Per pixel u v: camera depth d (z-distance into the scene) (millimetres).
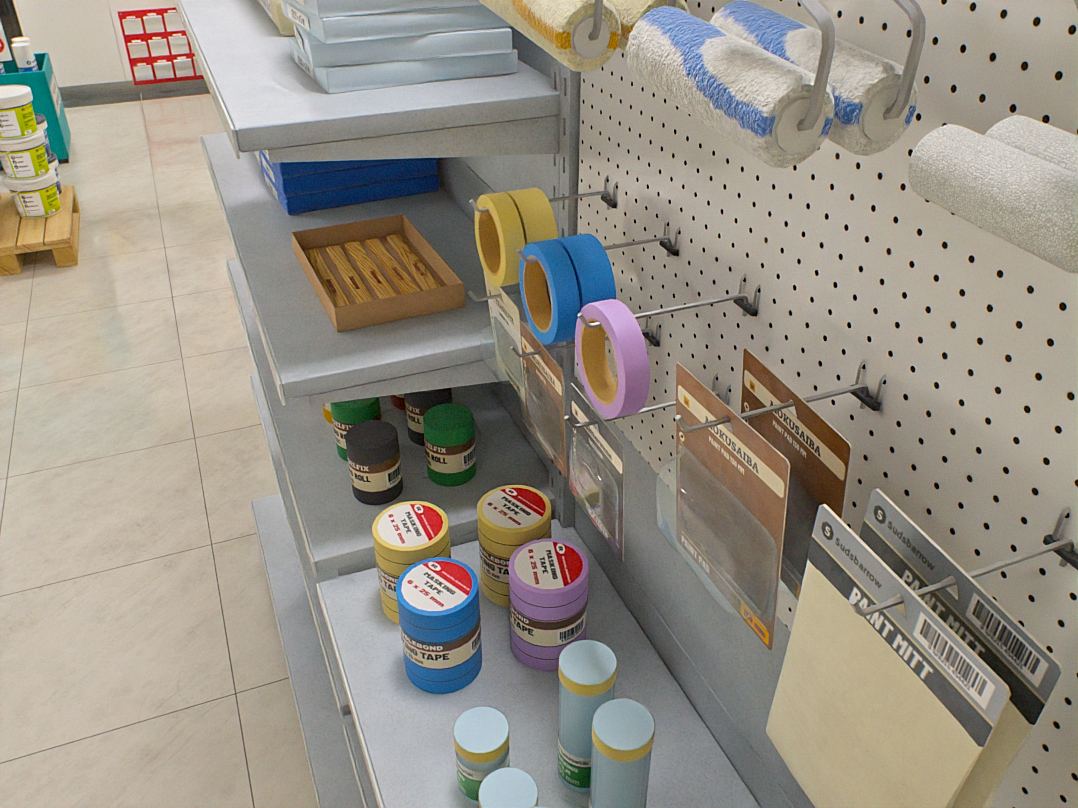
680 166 940
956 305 633
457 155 1153
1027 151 424
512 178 1449
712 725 1178
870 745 572
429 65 1189
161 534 2794
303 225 1677
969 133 419
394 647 1303
